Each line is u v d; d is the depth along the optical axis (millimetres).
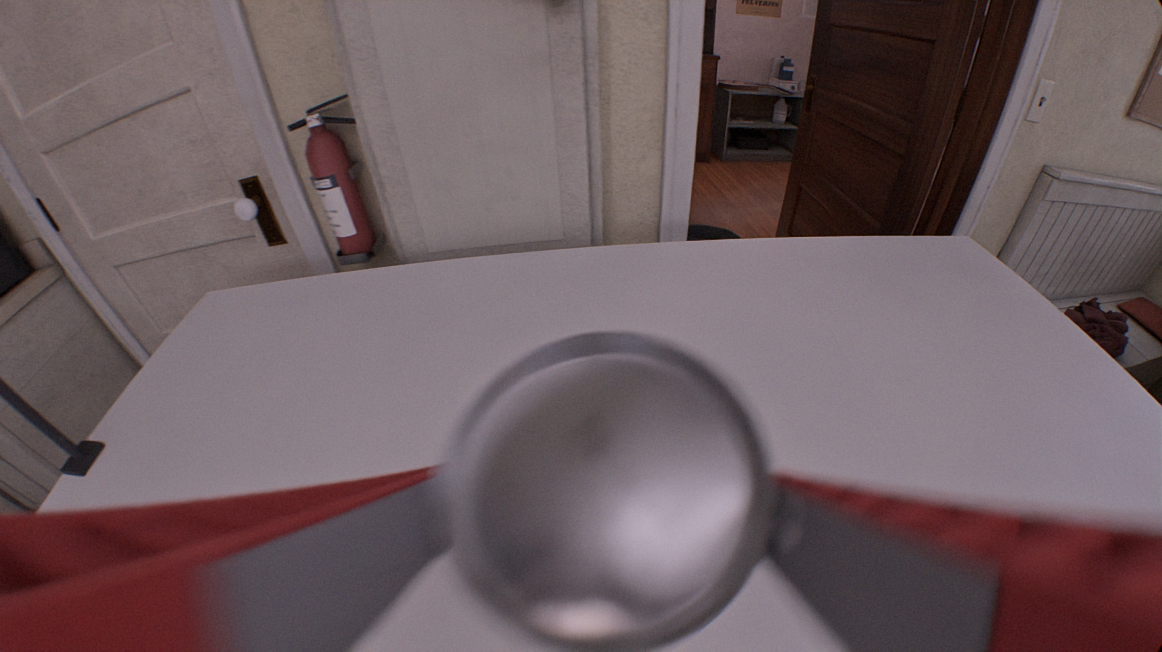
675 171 797
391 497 66
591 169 736
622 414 96
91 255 772
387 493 66
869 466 379
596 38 584
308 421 467
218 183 734
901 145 1032
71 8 427
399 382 515
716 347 534
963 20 695
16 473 717
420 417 470
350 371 533
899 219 1094
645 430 92
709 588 71
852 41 1166
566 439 94
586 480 87
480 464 94
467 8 522
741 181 2990
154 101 583
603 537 80
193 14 501
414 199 723
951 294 593
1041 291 1052
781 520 71
